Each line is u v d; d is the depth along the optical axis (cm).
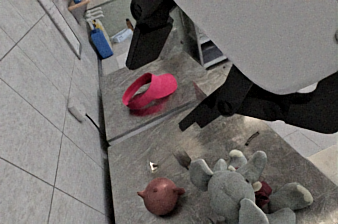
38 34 75.9
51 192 43.3
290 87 6.5
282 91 6.9
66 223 43.5
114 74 121.3
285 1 5.1
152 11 10.2
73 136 65.4
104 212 62.2
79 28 162.1
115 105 95.7
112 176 65.0
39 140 47.5
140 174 62.5
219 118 66.1
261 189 40.6
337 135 156.8
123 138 81.5
